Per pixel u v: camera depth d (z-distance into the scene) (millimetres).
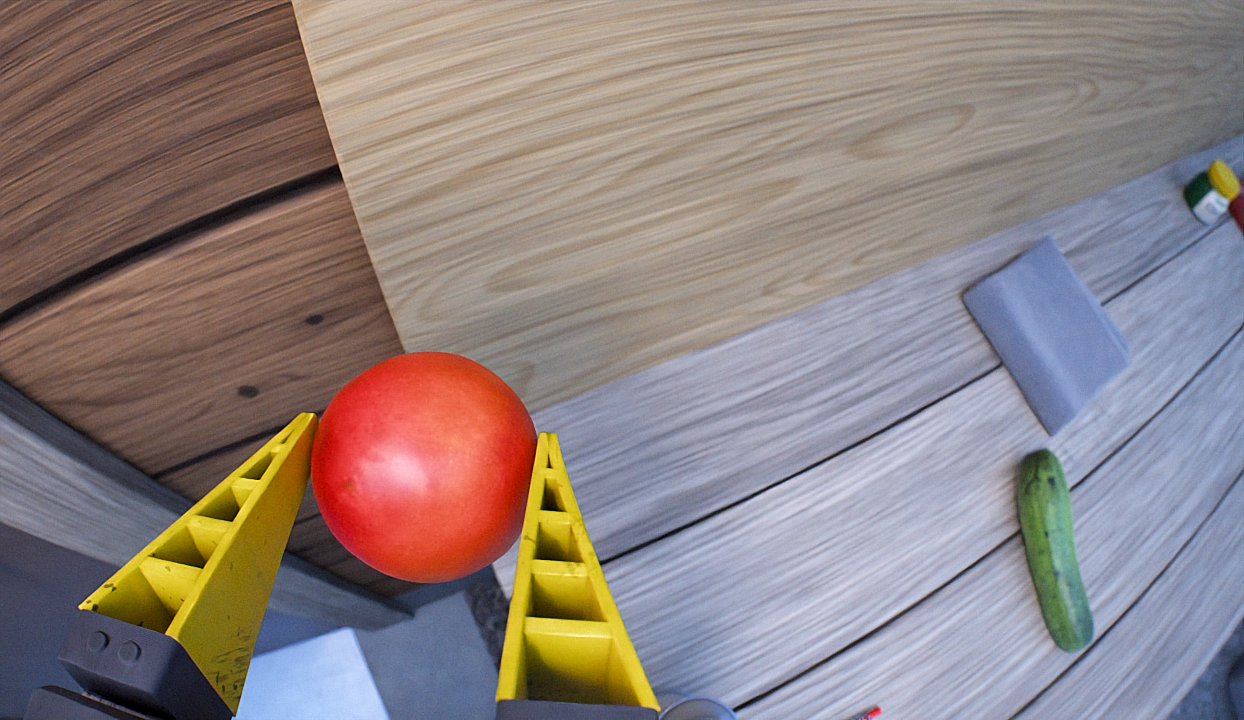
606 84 224
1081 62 344
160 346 263
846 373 518
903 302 553
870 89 290
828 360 522
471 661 1186
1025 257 571
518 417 160
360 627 1069
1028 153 447
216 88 174
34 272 187
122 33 138
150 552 109
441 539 143
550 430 476
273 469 139
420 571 148
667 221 325
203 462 373
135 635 91
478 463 145
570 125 235
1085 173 562
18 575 383
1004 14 269
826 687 416
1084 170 552
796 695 412
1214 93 532
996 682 422
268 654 1127
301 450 152
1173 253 641
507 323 347
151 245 213
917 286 562
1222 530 490
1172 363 568
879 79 285
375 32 164
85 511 311
